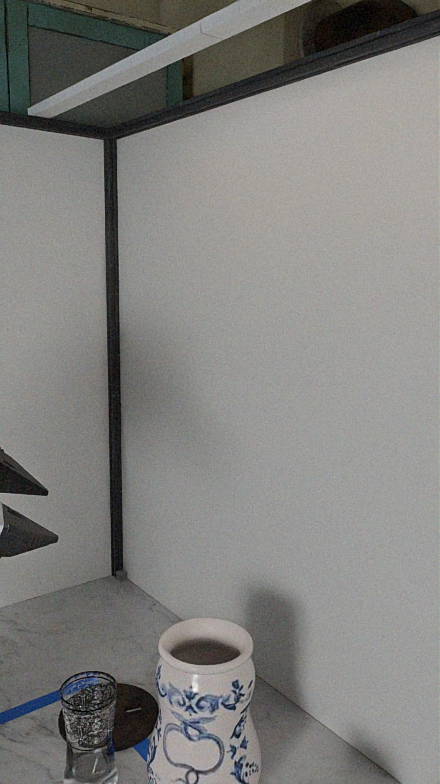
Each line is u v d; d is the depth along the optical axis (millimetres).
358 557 899
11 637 1218
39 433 1319
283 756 924
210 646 858
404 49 761
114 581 1446
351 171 841
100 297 1355
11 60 1533
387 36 760
